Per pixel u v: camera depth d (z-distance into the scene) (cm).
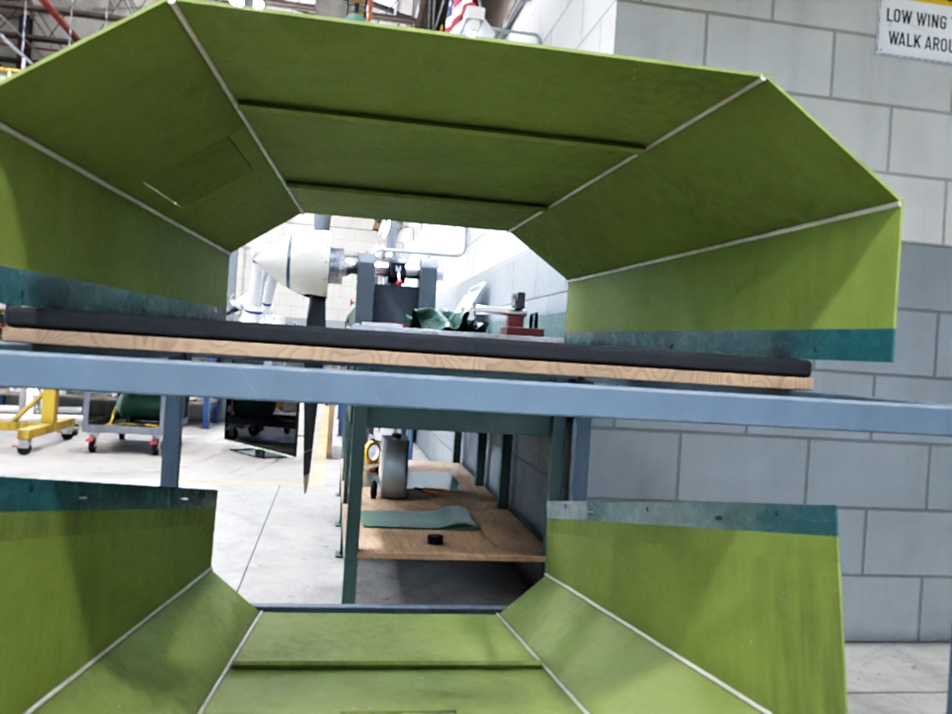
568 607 176.9
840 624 106.5
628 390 74.0
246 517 358.0
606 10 235.8
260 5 863.1
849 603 240.8
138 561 139.7
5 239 91.6
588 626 165.7
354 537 232.2
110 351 134.5
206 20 90.2
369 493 326.7
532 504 283.9
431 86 105.7
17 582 100.4
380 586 267.5
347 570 231.9
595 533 174.0
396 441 318.4
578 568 180.2
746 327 128.0
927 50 243.1
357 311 322.6
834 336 109.8
